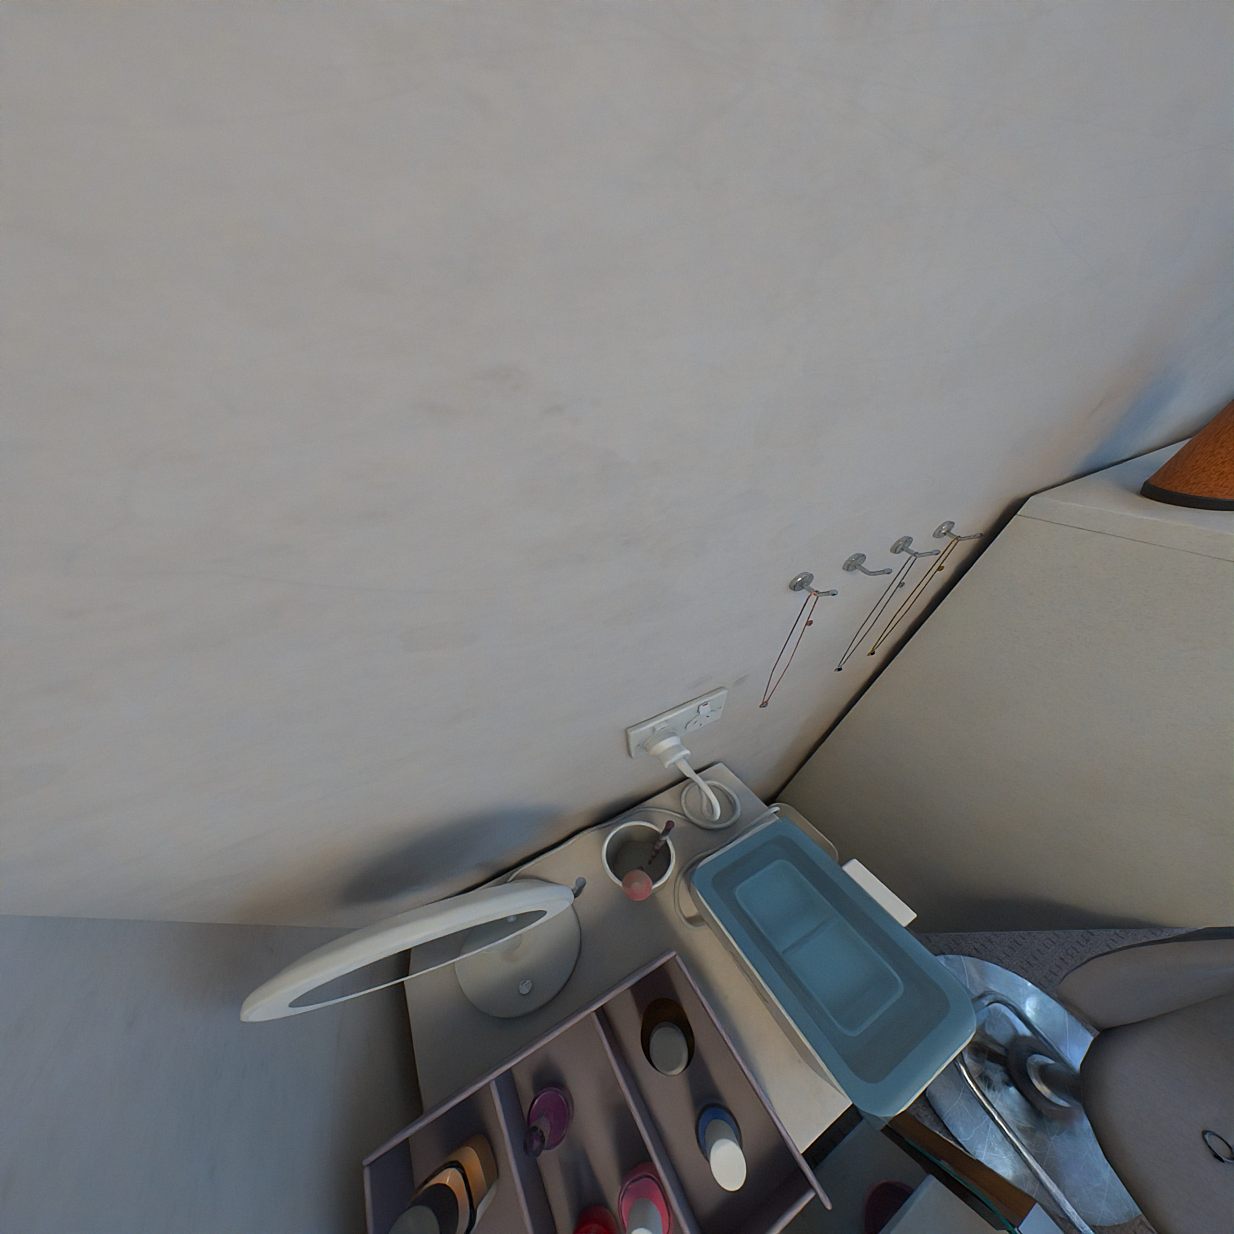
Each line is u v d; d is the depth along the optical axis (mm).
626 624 254
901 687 624
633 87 98
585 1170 272
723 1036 285
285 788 216
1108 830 477
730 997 378
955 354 218
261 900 285
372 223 94
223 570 130
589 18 88
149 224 81
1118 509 349
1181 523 320
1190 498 337
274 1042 270
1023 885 618
